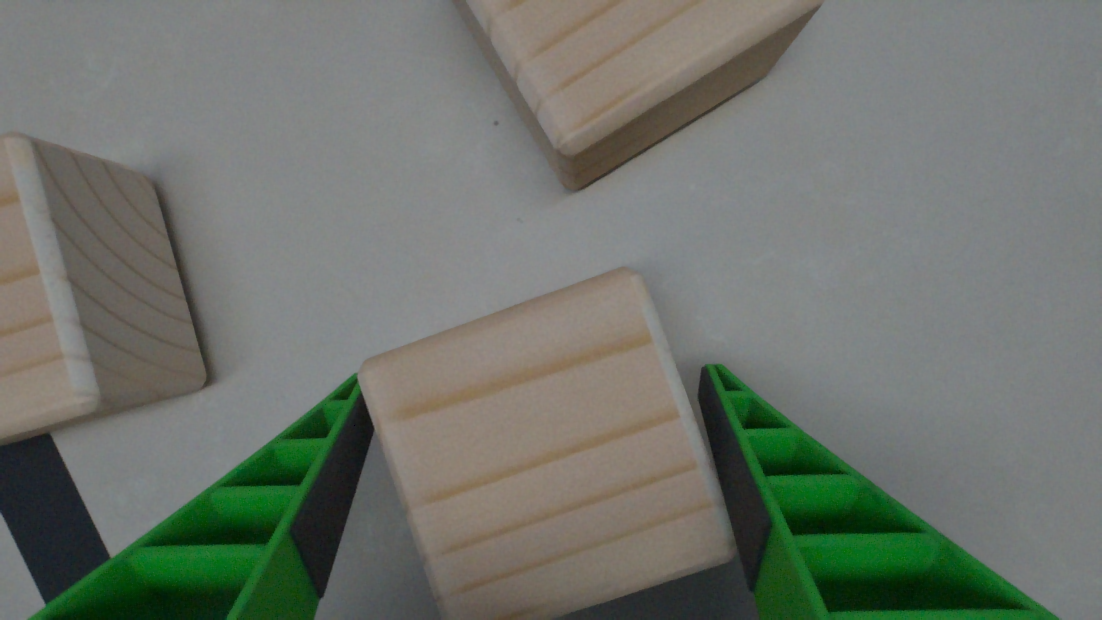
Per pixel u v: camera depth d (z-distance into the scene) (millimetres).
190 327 175
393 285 179
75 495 185
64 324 136
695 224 173
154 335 160
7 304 135
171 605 104
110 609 96
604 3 126
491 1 128
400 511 179
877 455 170
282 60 180
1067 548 167
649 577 127
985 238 168
